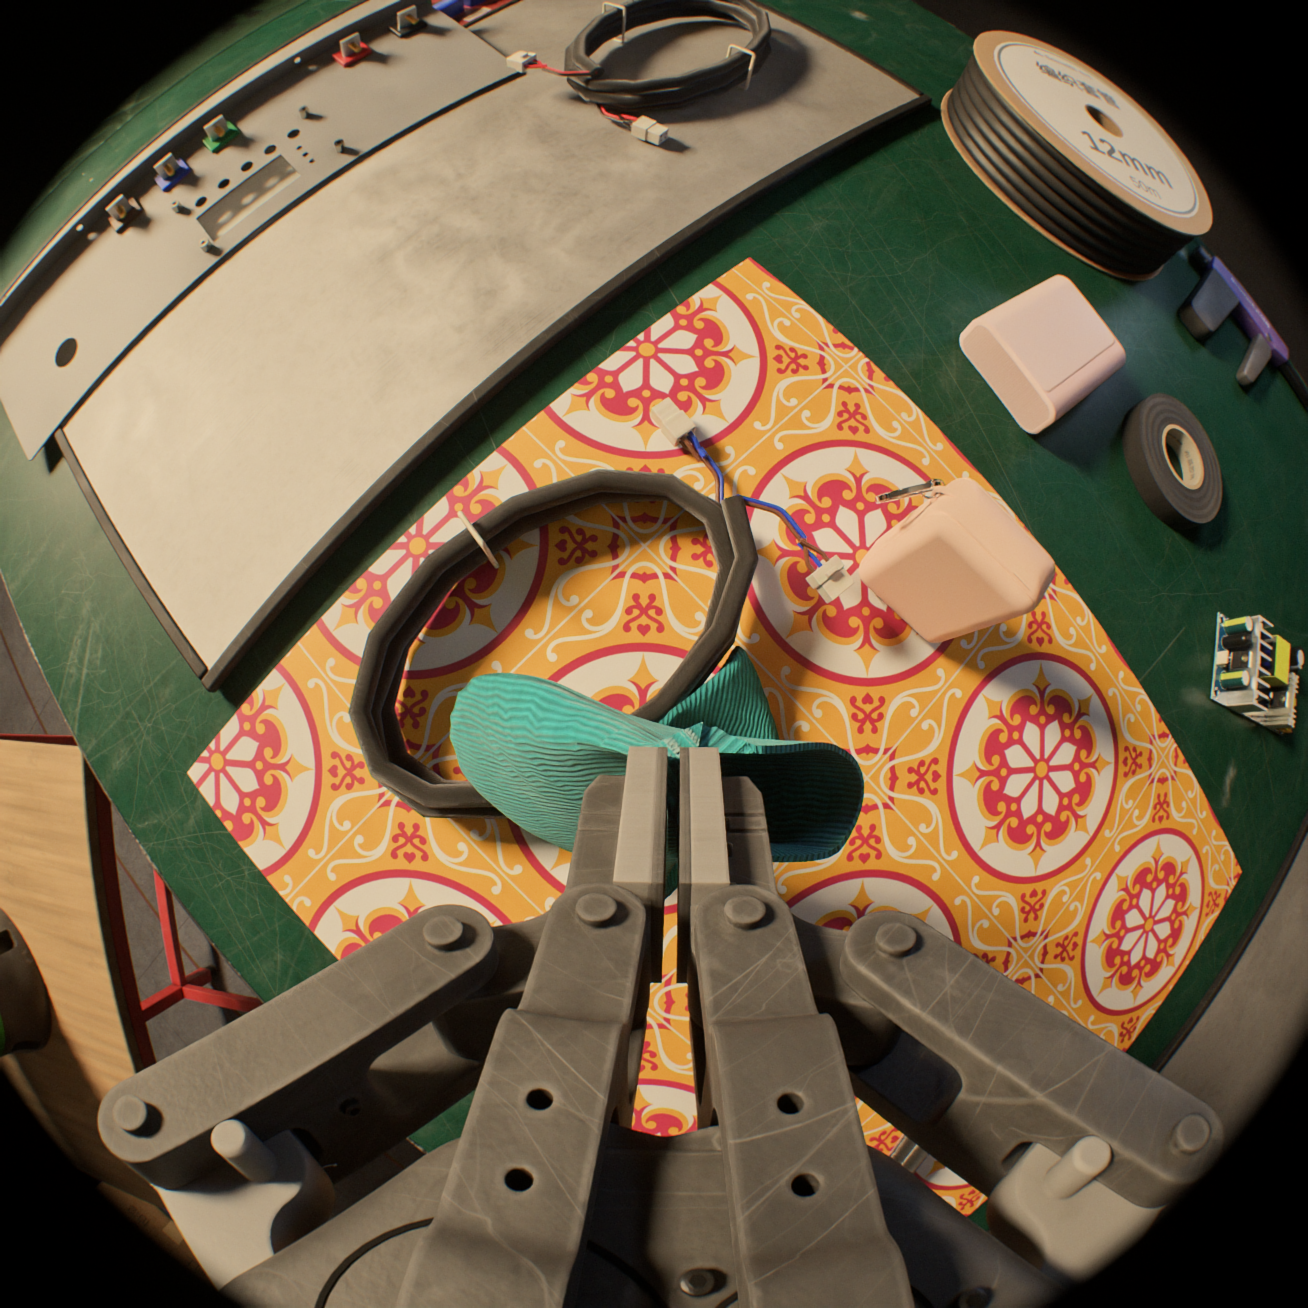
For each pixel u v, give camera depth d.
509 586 0.289
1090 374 0.291
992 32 0.280
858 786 0.164
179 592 0.272
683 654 0.291
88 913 0.373
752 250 0.318
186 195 0.273
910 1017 0.065
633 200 0.307
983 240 0.333
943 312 0.323
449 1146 0.052
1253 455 0.338
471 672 0.285
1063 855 0.294
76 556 0.278
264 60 0.311
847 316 0.318
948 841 0.291
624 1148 0.053
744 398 0.305
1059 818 0.296
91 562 0.279
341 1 0.335
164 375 0.281
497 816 0.258
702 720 0.258
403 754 0.267
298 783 0.275
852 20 0.359
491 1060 0.055
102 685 0.274
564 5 0.328
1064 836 0.295
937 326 0.322
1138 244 0.299
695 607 0.294
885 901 0.286
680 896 0.089
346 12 0.321
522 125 0.310
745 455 0.302
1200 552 0.323
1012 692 0.300
